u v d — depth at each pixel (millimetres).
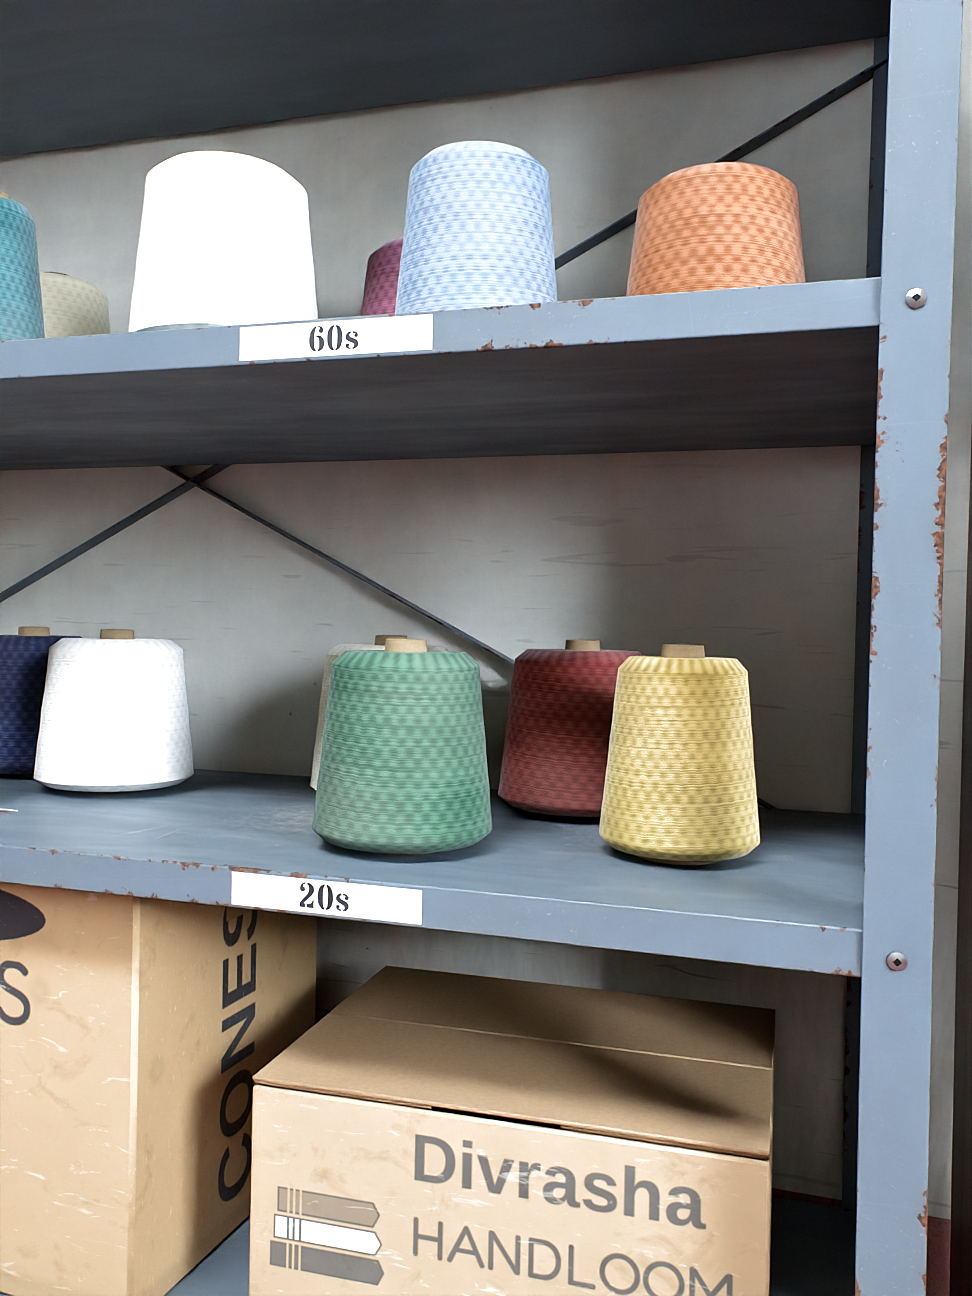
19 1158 941
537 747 1020
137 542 1381
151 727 1116
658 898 745
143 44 1131
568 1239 809
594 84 1194
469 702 864
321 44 1122
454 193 847
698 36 1093
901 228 662
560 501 1213
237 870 812
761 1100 852
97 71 1189
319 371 819
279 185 898
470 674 868
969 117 1081
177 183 878
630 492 1189
